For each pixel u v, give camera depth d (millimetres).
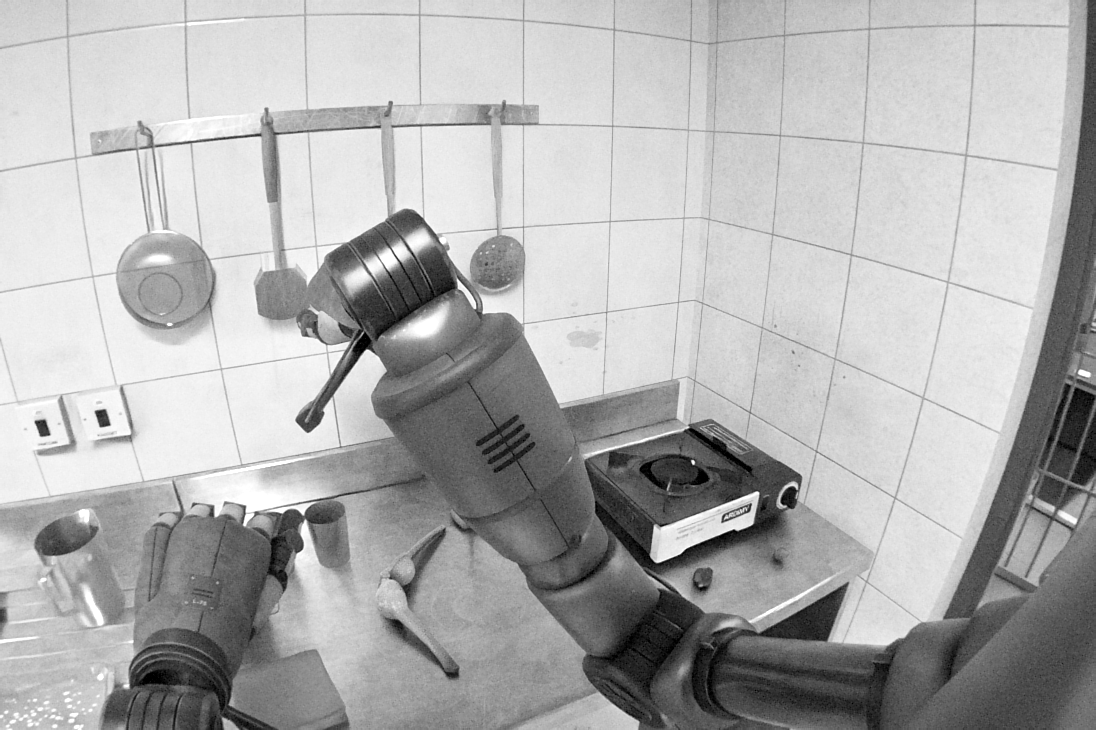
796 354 1144
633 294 1333
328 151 961
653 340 1401
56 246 799
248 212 934
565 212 1196
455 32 984
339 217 1007
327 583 913
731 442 1173
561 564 511
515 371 458
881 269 931
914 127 818
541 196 1162
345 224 1016
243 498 1065
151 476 986
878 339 958
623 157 1212
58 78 719
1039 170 644
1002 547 836
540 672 759
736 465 1110
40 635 708
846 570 931
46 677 624
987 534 860
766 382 1234
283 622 821
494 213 1131
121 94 777
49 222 782
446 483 468
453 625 841
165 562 497
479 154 1080
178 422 984
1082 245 665
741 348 1292
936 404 862
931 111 783
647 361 1413
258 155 911
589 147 1172
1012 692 67
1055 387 737
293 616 835
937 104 770
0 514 844
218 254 933
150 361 930
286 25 859
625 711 557
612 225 1253
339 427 1130
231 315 974
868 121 896
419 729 662
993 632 253
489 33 1010
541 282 1223
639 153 1225
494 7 997
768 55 1064
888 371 946
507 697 717
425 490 1185
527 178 1137
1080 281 677
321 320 634
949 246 803
